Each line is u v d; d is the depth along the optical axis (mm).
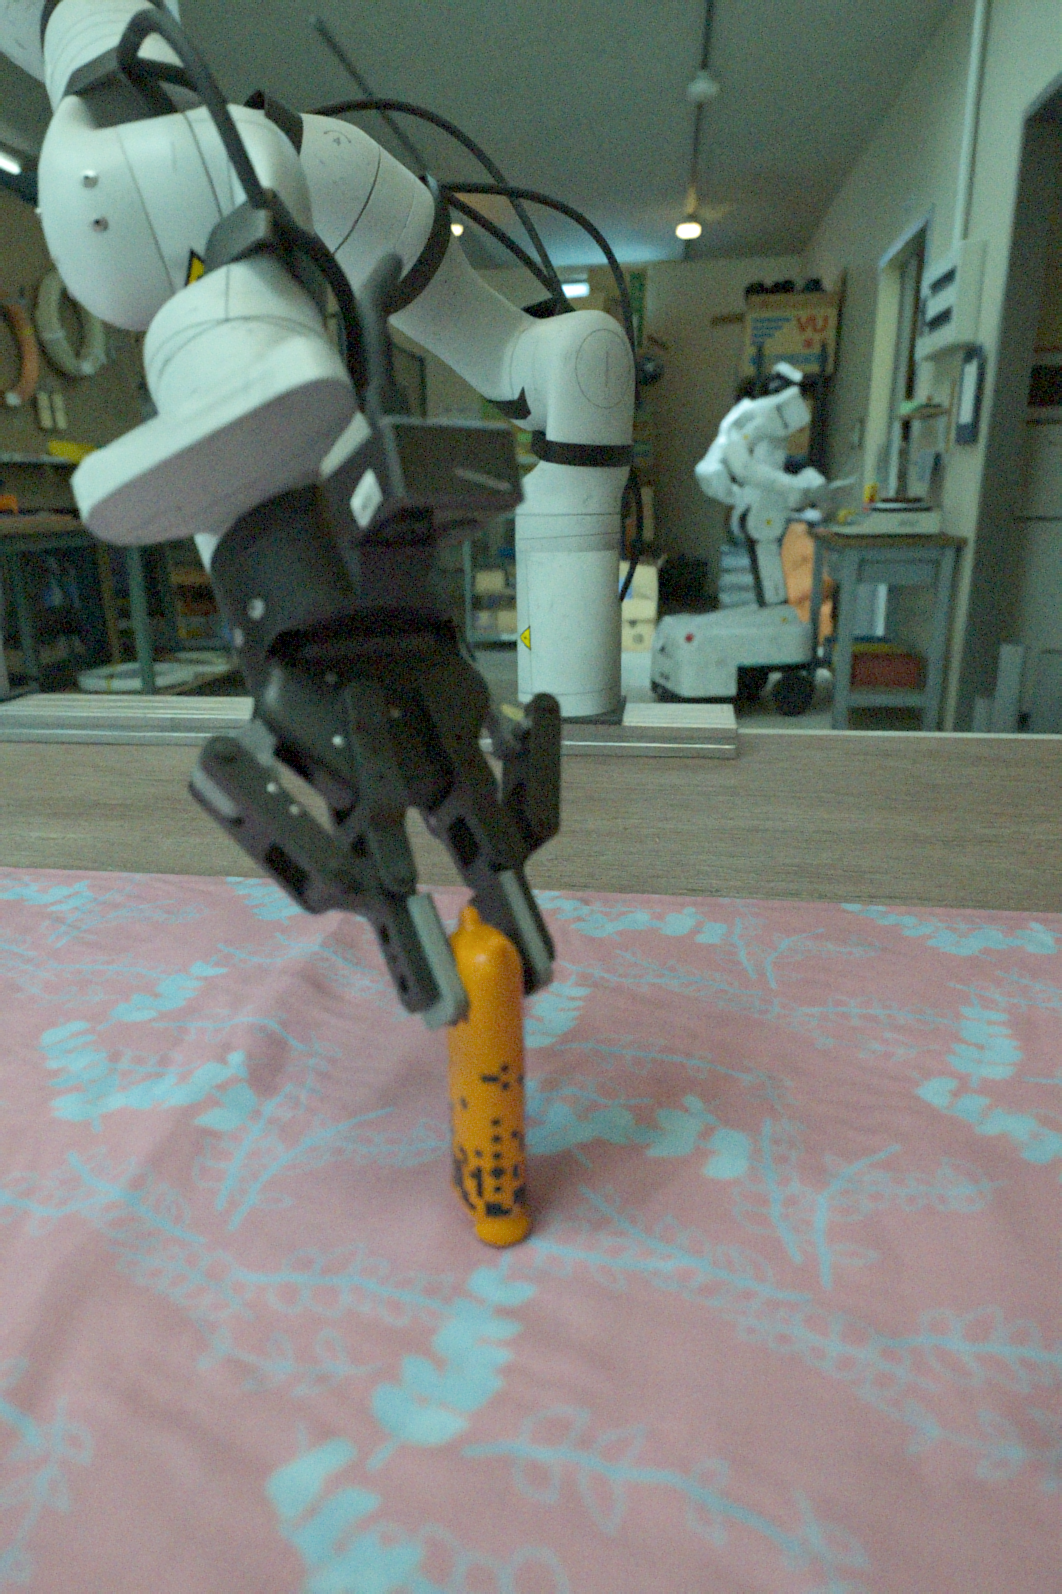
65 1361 270
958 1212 322
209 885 602
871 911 551
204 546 337
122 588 7481
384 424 260
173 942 526
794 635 4097
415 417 9039
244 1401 259
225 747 288
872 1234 313
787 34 4225
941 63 4110
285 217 356
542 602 855
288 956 501
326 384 284
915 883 591
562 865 628
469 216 748
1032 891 577
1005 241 3277
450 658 346
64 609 4290
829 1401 256
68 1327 280
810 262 7729
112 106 411
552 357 786
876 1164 346
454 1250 309
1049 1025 433
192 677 4043
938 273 3761
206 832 700
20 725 967
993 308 3380
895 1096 384
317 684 315
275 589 311
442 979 288
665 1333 278
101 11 437
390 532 279
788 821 704
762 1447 244
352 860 291
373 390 279
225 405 284
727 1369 266
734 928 533
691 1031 432
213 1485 237
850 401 5928
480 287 791
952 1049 415
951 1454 242
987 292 3447
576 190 6375
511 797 353
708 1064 407
